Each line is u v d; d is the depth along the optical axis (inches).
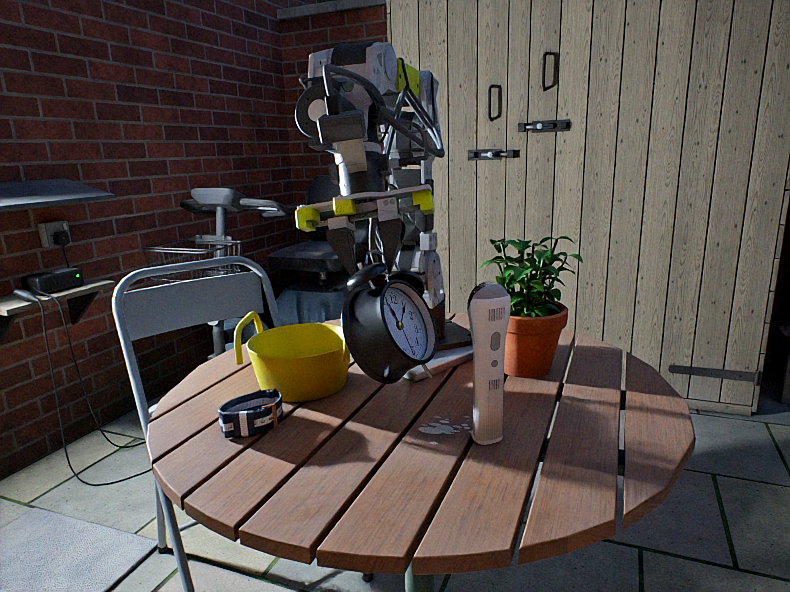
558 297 30.30
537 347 30.55
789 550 56.86
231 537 19.89
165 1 94.92
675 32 75.73
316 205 26.10
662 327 86.23
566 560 56.59
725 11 73.04
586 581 53.77
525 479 21.85
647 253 84.31
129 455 79.84
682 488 67.63
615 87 80.22
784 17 70.87
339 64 25.45
